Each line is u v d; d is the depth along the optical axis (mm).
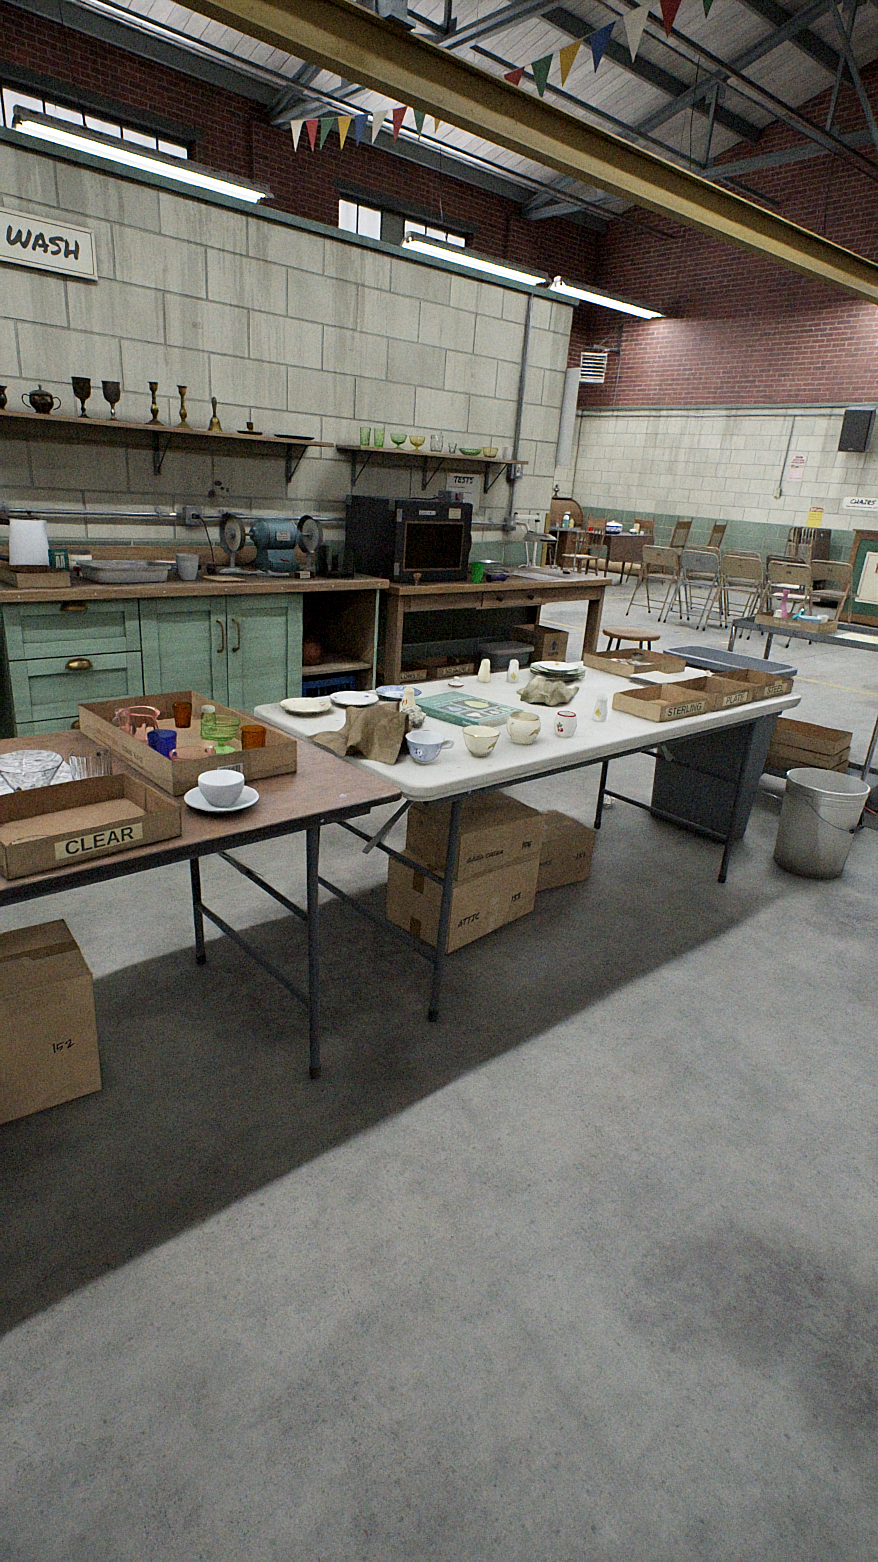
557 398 5249
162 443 3761
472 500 5046
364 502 4296
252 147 9878
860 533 10011
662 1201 1749
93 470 3606
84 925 2600
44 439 3450
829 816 3178
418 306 4398
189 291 3639
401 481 4669
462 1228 1652
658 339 13399
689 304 12911
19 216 3152
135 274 3483
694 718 2580
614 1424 1334
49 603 3087
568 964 2577
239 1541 1161
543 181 12324
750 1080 2128
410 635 5065
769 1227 1708
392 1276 1545
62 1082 1875
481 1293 1525
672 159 12170
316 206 10647
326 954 2537
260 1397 1334
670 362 13316
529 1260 1596
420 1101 1973
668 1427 1336
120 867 1429
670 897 3049
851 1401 1397
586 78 10231
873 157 10758
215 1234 1603
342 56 2527
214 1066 2039
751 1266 1620
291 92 9562
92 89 8772
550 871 3017
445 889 2127
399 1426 1308
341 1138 1849
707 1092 2074
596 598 5158
